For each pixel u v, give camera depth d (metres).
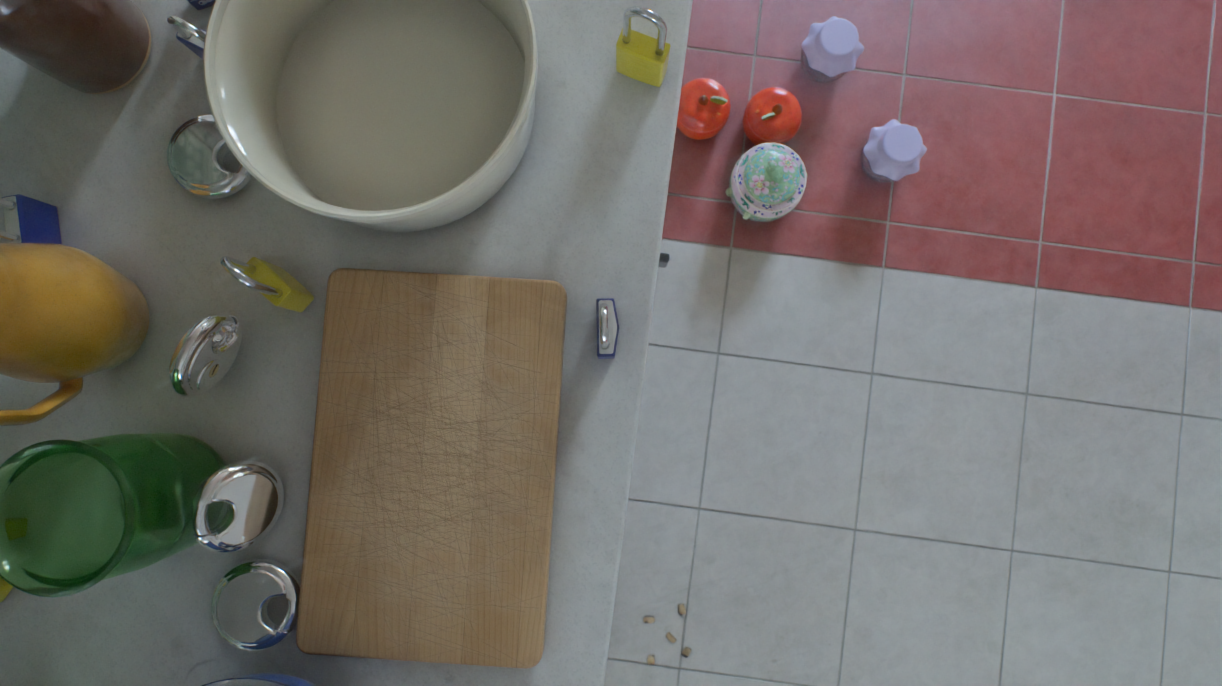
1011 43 1.494
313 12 0.558
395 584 0.522
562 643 0.536
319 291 0.555
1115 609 1.416
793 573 1.422
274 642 0.522
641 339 0.552
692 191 1.474
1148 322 1.454
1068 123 1.482
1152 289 1.458
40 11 0.468
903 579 1.421
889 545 1.426
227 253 0.557
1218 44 1.493
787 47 1.494
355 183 0.555
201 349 0.491
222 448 0.547
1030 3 1.500
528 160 0.561
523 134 0.526
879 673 1.409
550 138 0.562
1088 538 1.426
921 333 1.454
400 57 0.562
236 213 0.559
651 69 0.537
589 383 0.549
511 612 0.520
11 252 0.442
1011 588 1.419
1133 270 1.461
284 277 0.526
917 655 1.411
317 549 0.524
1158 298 1.457
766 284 1.461
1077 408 1.443
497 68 0.561
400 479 0.527
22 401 0.550
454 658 0.518
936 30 1.496
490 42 0.562
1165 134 1.480
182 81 0.566
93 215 0.559
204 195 0.545
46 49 0.494
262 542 0.542
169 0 0.571
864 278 1.461
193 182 0.541
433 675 0.535
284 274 0.536
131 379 0.550
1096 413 1.442
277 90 0.559
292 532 0.542
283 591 0.523
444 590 0.522
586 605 0.538
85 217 0.559
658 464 1.437
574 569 0.540
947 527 1.427
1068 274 1.461
